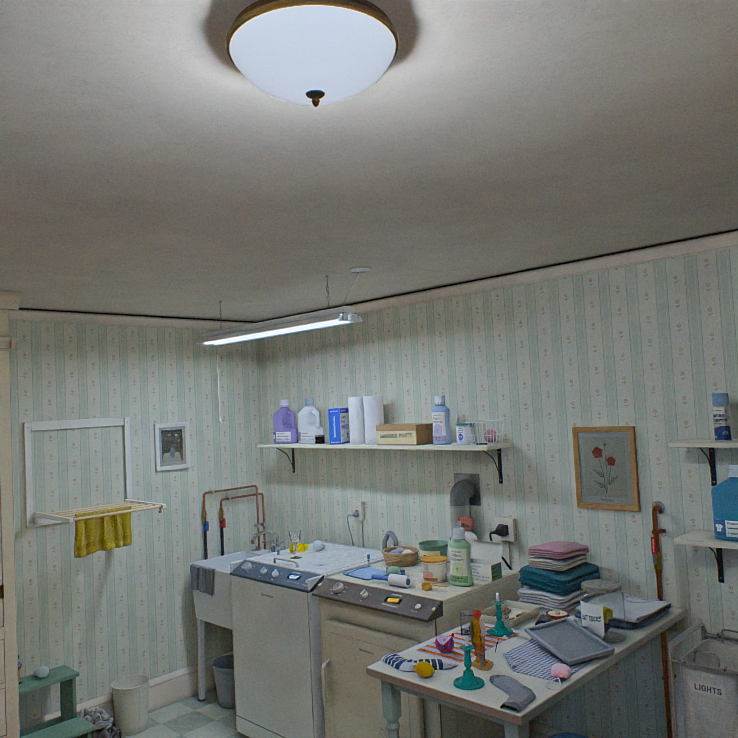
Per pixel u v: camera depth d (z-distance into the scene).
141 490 4.381
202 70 1.303
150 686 4.313
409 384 4.093
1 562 3.323
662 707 3.072
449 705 2.312
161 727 4.091
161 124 1.537
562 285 3.408
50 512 3.981
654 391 3.096
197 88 1.374
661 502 3.072
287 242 2.698
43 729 3.620
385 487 4.227
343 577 3.505
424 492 4.014
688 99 1.546
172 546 4.505
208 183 1.951
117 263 2.917
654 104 1.564
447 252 3.032
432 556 3.409
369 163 1.855
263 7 1.071
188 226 2.392
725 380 2.892
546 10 1.158
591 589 2.655
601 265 3.255
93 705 4.058
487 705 2.154
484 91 1.453
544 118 1.611
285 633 3.626
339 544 4.345
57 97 1.382
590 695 3.307
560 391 3.415
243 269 3.176
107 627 4.168
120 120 1.505
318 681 3.502
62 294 3.581
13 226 2.283
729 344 2.882
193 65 1.282
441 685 2.319
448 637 2.643
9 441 3.385
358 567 3.752
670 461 3.048
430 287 3.953
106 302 3.903
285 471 4.890
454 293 3.851
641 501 3.137
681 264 3.015
